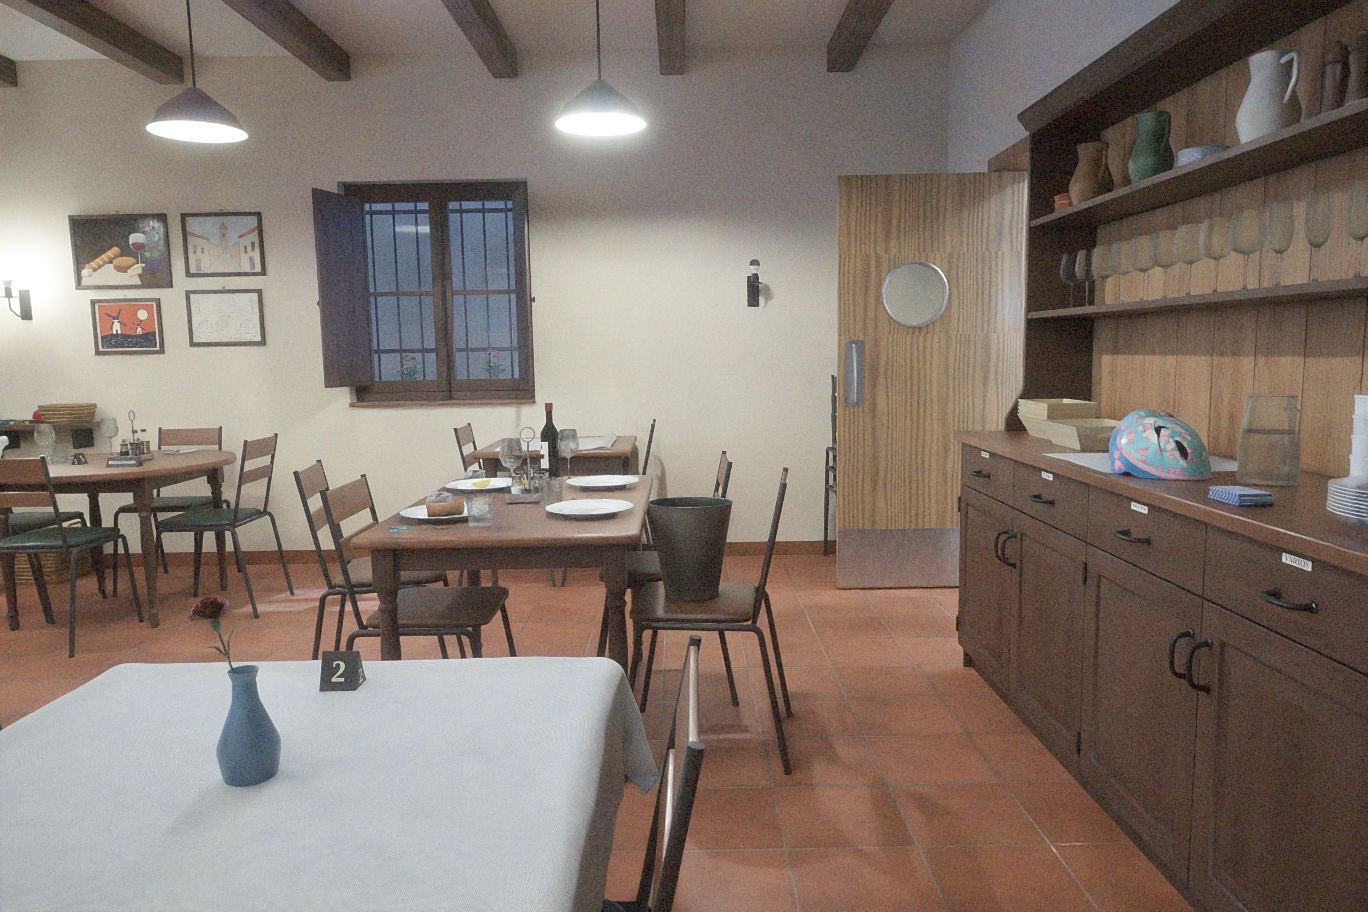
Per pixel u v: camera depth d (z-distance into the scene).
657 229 5.344
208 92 5.248
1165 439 2.185
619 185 5.314
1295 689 1.605
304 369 5.439
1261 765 1.696
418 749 1.159
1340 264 2.129
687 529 2.799
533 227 5.342
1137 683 2.157
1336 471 2.155
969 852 2.271
